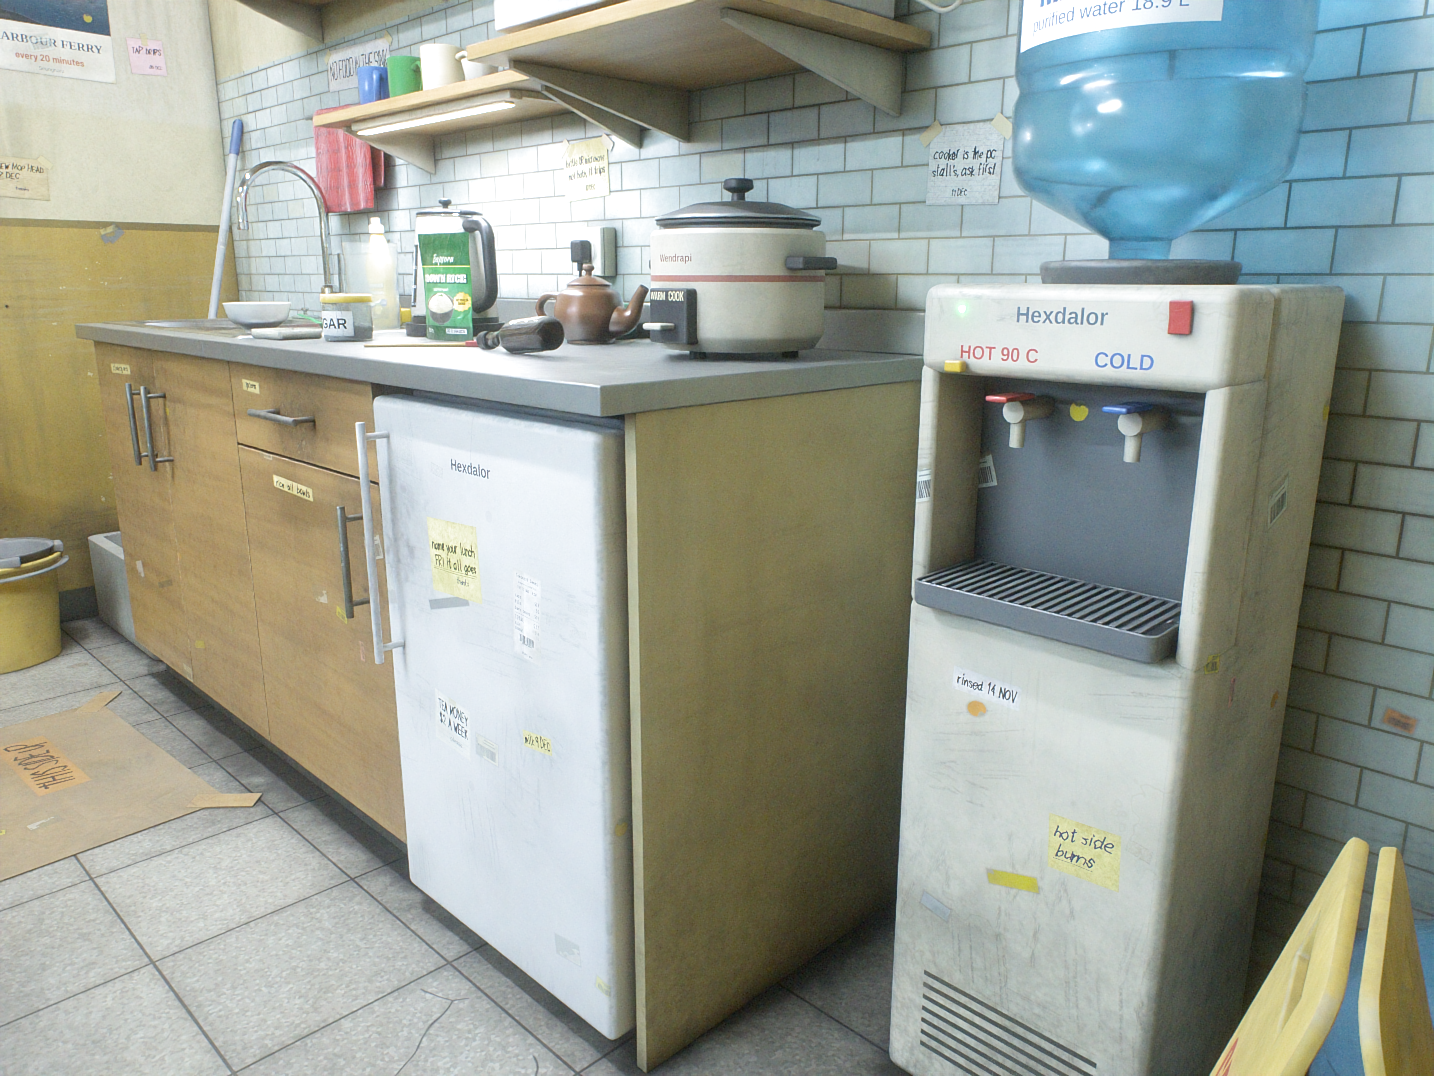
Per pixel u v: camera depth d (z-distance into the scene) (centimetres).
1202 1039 114.8
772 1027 135.7
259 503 180.3
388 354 143.8
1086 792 101.9
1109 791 100.1
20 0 262.1
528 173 201.8
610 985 125.3
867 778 151.9
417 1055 130.7
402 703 151.6
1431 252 101.9
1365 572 110.8
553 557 117.9
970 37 132.3
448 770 144.9
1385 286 105.1
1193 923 104.9
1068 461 107.8
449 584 135.8
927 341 106.2
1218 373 86.7
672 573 116.1
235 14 281.2
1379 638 110.9
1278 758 120.4
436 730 145.3
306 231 273.1
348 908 161.0
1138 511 103.4
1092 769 101.0
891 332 146.7
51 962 148.1
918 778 116.5
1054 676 102.2
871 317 148.7
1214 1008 116.1
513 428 119.3
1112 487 104.9
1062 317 95.3
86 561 294.8
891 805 158.0
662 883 123.8
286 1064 129.1
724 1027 135.7
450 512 132.5
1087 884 103.5
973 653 108.5
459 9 208.7
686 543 116.8
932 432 108.1
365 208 249.0
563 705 121.6
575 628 117.2
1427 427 104.6
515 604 125.2
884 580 146.2
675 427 112.6
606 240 185.2
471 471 127.2
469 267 168.6
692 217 130.2
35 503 283.4
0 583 248.3
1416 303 103.5
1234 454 89.9
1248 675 103.7
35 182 270.8
